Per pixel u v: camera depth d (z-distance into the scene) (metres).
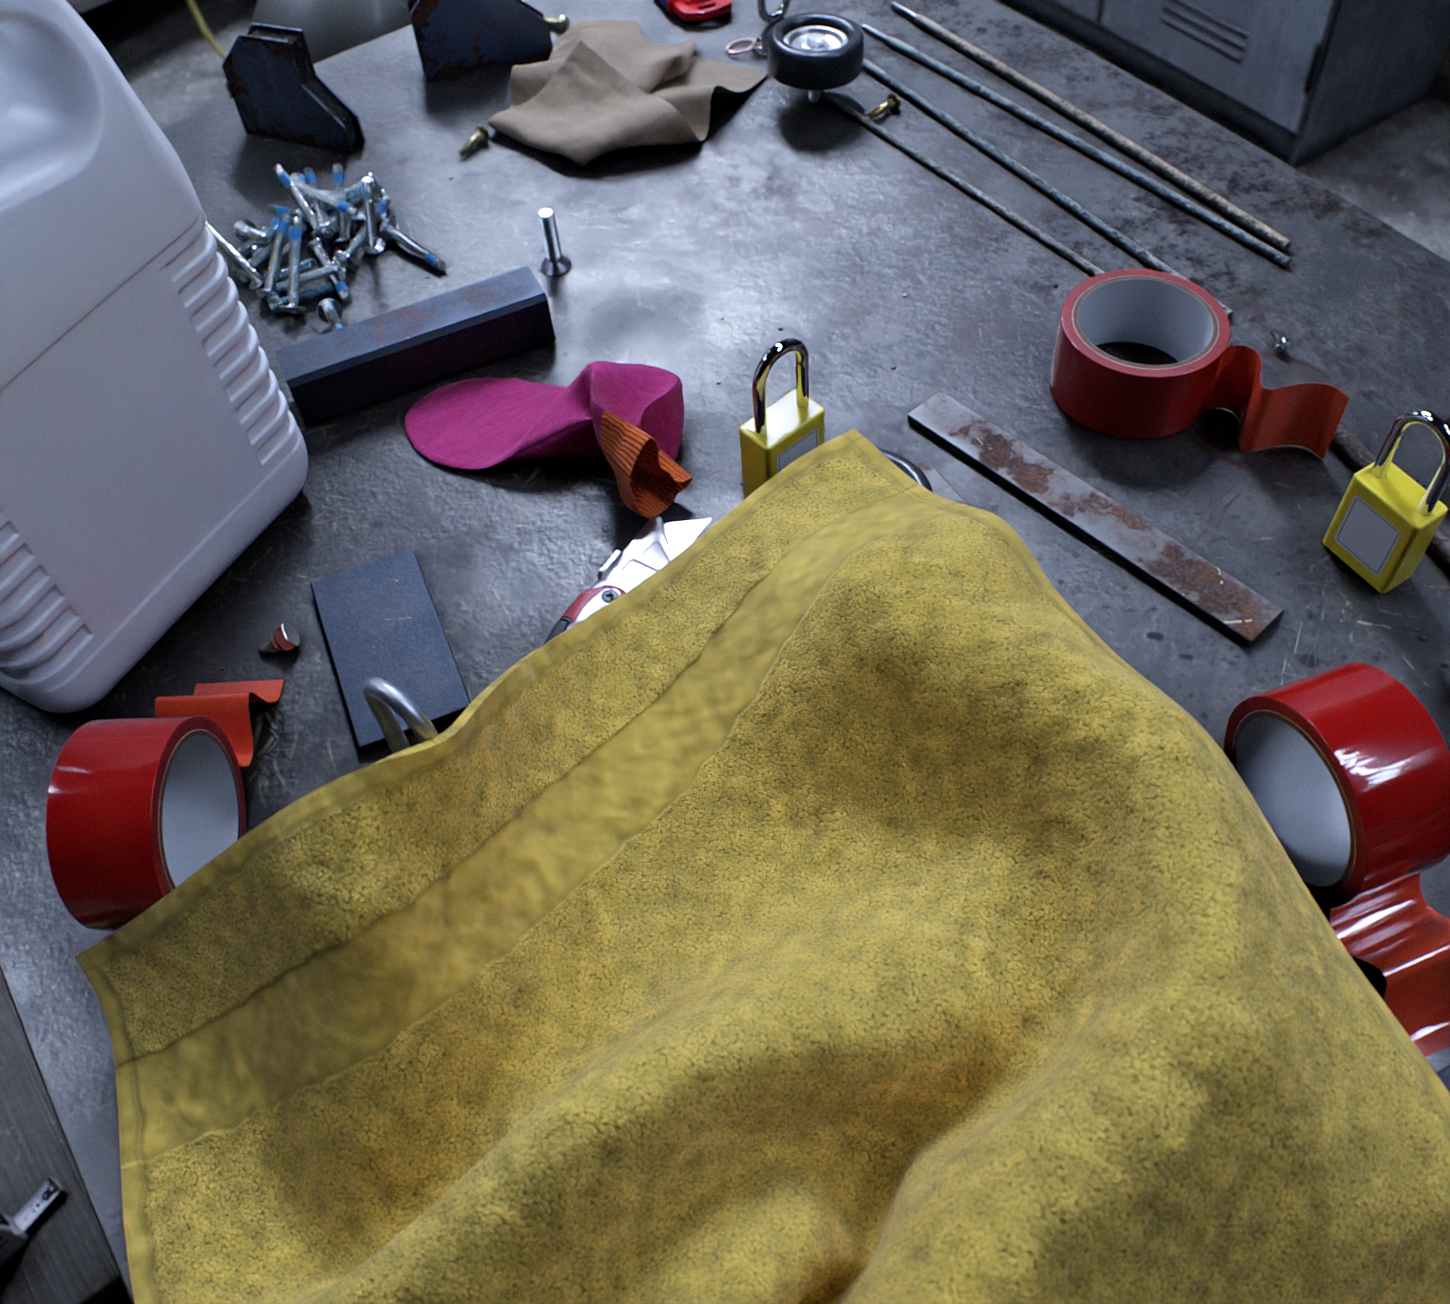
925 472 0.604
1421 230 1.955
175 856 0.499
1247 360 0.596
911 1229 0.358
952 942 0.422
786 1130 0.411
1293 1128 0.353
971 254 0.707
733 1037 0.394
